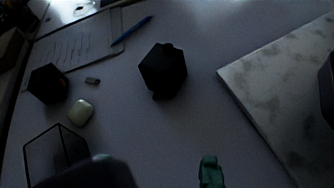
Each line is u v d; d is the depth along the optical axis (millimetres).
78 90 382
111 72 392
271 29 379
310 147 218
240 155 252
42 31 567
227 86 305
